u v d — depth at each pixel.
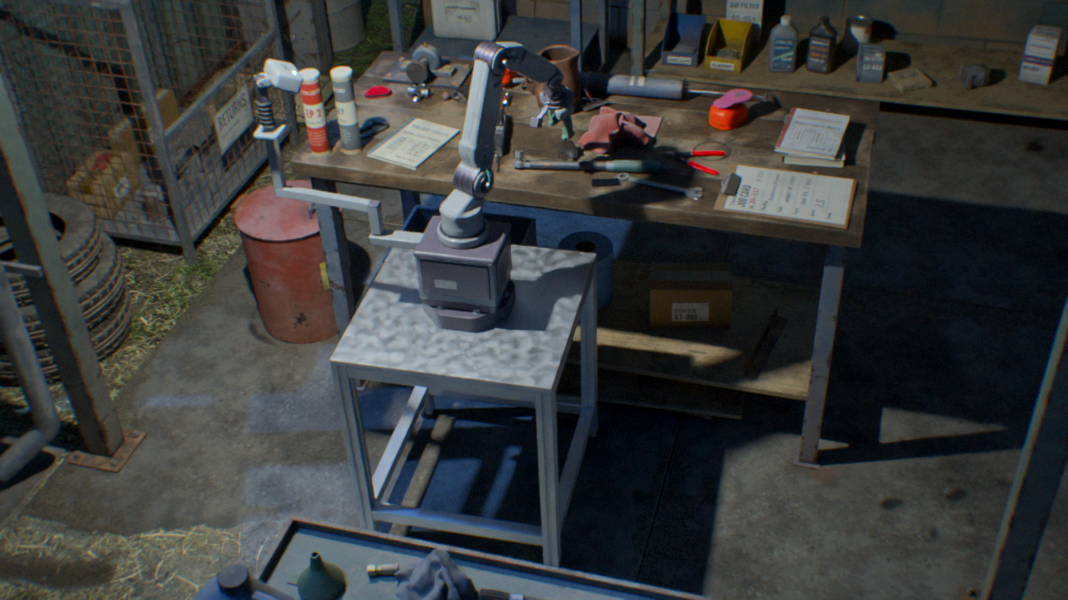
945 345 3.948
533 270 3.209
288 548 2.320
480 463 3.584
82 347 3.409
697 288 3.619
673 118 3.448
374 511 3.262
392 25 5.204
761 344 3.626
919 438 3.617
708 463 3.559
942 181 4.718
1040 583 3.184
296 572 2.273
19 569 3.320
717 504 3.432
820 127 3.312
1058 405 2.598
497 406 3.776
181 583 3.267
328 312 4.001
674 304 3.651
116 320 4.001
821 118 3.350
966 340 3.965
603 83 3.531
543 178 3.215
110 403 3.582
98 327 3.932
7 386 3.920
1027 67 4.890
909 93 4.869
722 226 3.073
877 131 5.030
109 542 3.383
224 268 4.391
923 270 4.270
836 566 3.246
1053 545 3.283
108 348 3.988
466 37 5.382
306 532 2.350
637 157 3.287
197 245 4.519
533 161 3.239
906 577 3.211
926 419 3.680
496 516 3.418
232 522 3.427
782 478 3.504
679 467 3.549
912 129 5.035
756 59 5.137
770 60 5.012
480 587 2.234
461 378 2.885
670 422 3.699
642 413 3.734
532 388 2.854
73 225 3.888
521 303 3.098
